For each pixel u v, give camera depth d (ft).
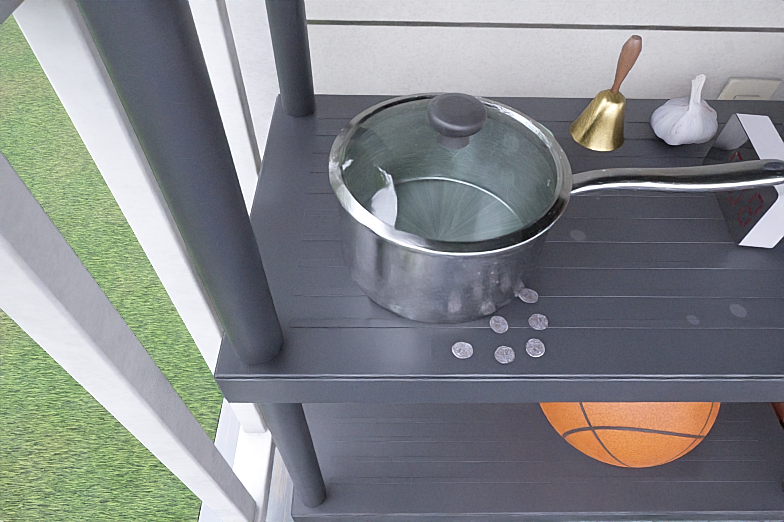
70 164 4.258
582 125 1.781
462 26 2.057
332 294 1.362
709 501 2.392
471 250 1.054
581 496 2.393
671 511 2.361
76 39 0.913
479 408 2.654
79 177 4.161
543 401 1.331
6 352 3.155
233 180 0.835
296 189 1.618
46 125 4.579
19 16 0.880
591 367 1.246
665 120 1.730
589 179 1.272
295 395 1.285
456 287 1.170
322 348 1.262
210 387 3.040
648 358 1.265
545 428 2.595
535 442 2.548
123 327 1.066
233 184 0.838
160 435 1.321
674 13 2.025
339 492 2.380
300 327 1.299
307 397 1.295
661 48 2.140
